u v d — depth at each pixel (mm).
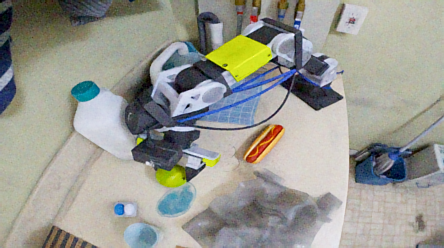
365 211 1143
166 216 393
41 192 336
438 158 881
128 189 432
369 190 1239
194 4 608
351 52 650
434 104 733
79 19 242
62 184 396
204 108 331
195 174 372
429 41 485
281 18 562
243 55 290
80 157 447
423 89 684
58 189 384
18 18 213
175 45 568
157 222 384
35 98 309
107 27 417
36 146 334
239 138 519
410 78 661
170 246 350
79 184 435
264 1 538
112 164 474
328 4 490
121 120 341
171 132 349
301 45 305
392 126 984
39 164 345
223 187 437
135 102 285
